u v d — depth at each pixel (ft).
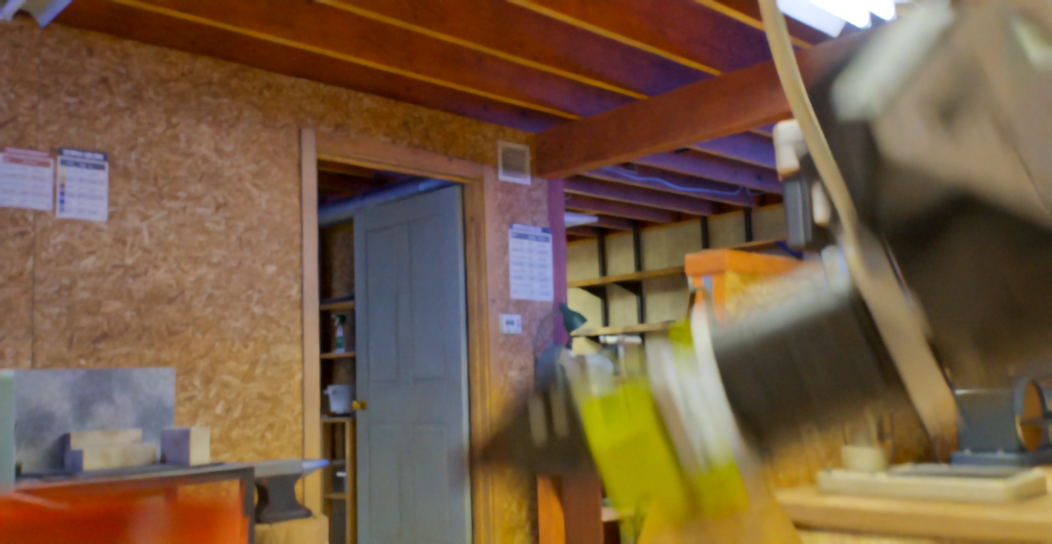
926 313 0.847
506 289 14.753
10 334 9.705
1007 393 6.518
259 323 11.702
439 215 15.119
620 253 26.544
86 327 10.254
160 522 0.905
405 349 15.570
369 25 12.007
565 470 0.914
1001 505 4.769
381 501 15.845
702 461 0.784
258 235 11.816
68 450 9.785
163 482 8.750
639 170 20.055
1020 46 0.762
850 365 0.874
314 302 12.224
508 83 13.688
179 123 11.242
